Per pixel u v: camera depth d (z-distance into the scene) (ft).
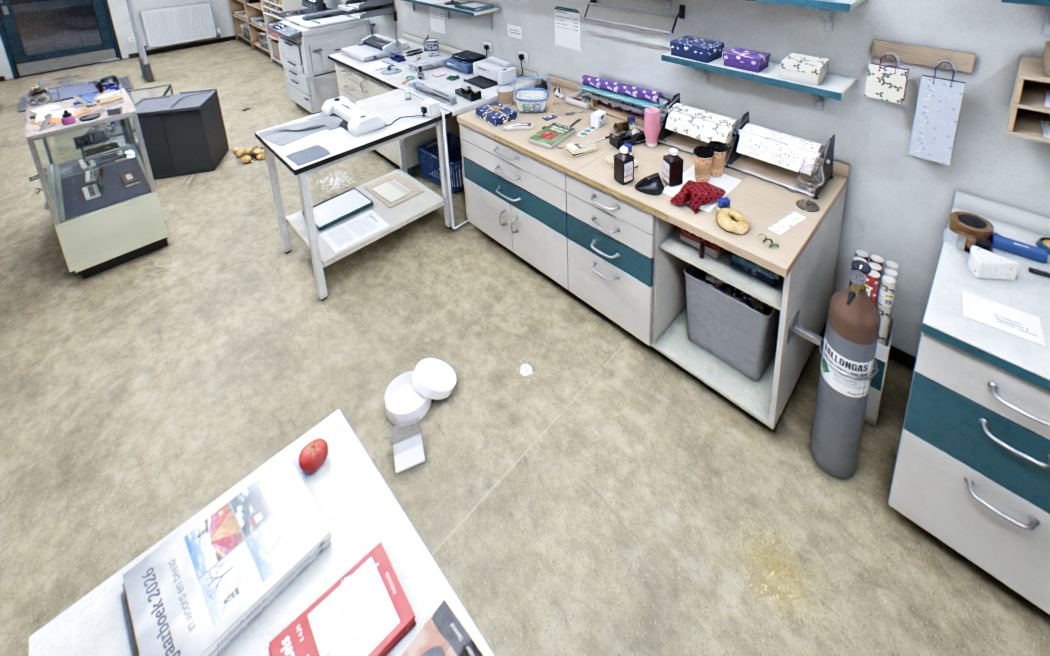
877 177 6.520
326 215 9.112
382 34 15.804
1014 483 4.158
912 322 6.574
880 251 6.676
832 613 4.405
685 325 7.122
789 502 5.227
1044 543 4.094
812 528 5.006
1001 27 5.363
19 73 19.738
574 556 4.830
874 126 6.424
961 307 4.474
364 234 8.637
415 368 6.492
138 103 12.107
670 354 6.668
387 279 8.516
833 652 4.177
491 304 7.929
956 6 5.595
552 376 6.689
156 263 9.033
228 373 6.837
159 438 6.006
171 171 11.973
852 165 6.707
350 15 14.644
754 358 6.156
